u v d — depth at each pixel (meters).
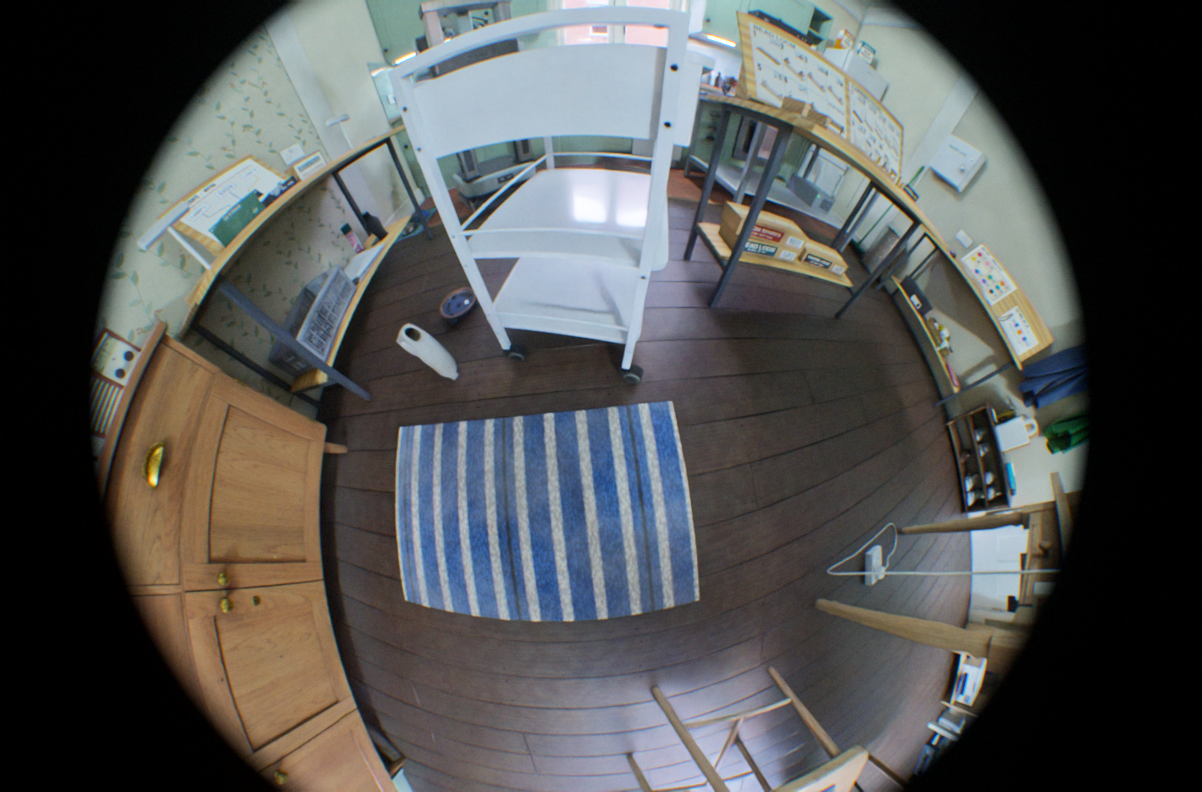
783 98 0.199
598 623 0.515
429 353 0.600
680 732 0.217
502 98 0.156
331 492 0.623
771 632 0.444
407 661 0.398
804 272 0.747
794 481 0.642
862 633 0.329
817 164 1.099
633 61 0.104
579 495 0.654
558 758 0.256
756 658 0.409
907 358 0.855
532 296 0.710
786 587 0.505
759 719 0.269
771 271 1.032
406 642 0.434
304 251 0.559
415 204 0.933
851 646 0.318
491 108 0.168
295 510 0.355
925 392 0.748
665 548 0.592
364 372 0.826
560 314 0.680
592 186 0.566
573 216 0.486
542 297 0.707
